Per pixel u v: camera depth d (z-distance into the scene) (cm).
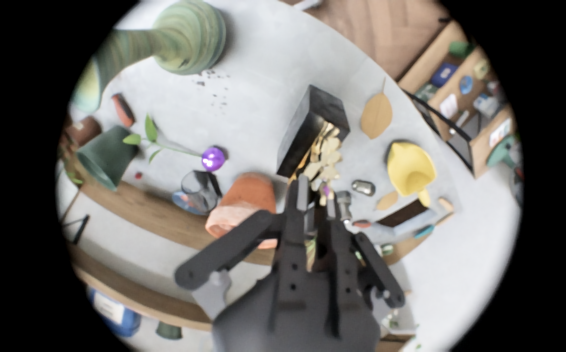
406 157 22.4
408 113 16.4
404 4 31.5
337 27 55.3
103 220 25.1
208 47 8.6
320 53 12.4
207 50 8.8
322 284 5.7
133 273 24.4
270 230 7.6
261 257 48.8
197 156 24.4
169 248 36.1
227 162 26.7
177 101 16.5
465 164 44.5
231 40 11.2
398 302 5.2
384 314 5.2
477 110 36.2
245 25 9.9
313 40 11.3
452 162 55.2
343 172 27.4
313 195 12.2
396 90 14.2
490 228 26.7
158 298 21.3
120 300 11.1
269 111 18.7
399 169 24.3
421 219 51.4
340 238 7.8
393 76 72.7
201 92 16.0
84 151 10.0
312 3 39.2
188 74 10.6
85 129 12.4
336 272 5.8
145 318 18.5
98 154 12.5
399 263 68.6
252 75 14.7
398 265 68.5
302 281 5.1
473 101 34.0
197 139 22.4
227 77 14.7
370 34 54.6
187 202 40.7
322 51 12.2
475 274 25.7
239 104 17.8
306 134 13.8
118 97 12.5
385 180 28.5
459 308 24.0
